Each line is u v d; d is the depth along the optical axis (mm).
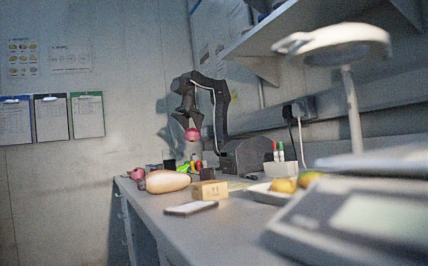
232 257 308
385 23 743
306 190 326
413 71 655
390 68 748
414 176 259
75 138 1827
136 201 760
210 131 1880
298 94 1134
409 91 671
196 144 2194
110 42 1983
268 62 1231
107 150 1929
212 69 1897
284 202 492
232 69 1636
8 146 1672
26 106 1712
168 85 2138
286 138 1237
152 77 2093
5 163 1658
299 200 314
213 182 685
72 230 1792
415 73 651
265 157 1146
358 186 271
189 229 440
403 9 617
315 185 324
